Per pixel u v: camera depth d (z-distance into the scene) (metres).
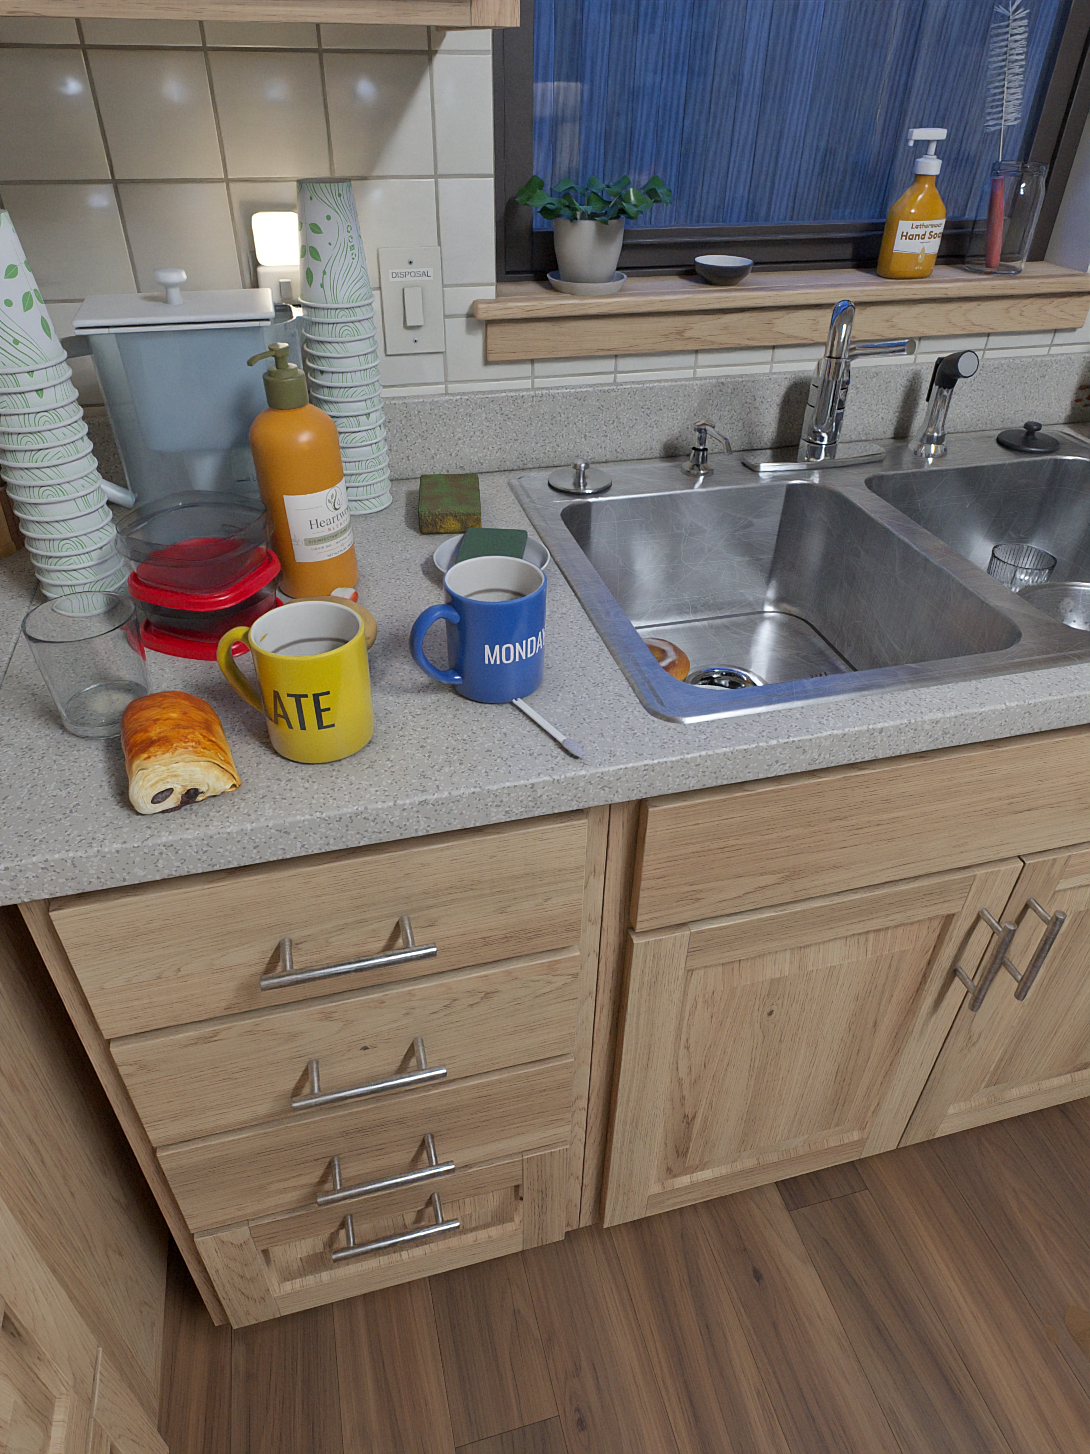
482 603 0.712
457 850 0.734
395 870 0.729
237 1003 0.770
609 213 1.085
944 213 1.178
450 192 1.013
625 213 1.077
